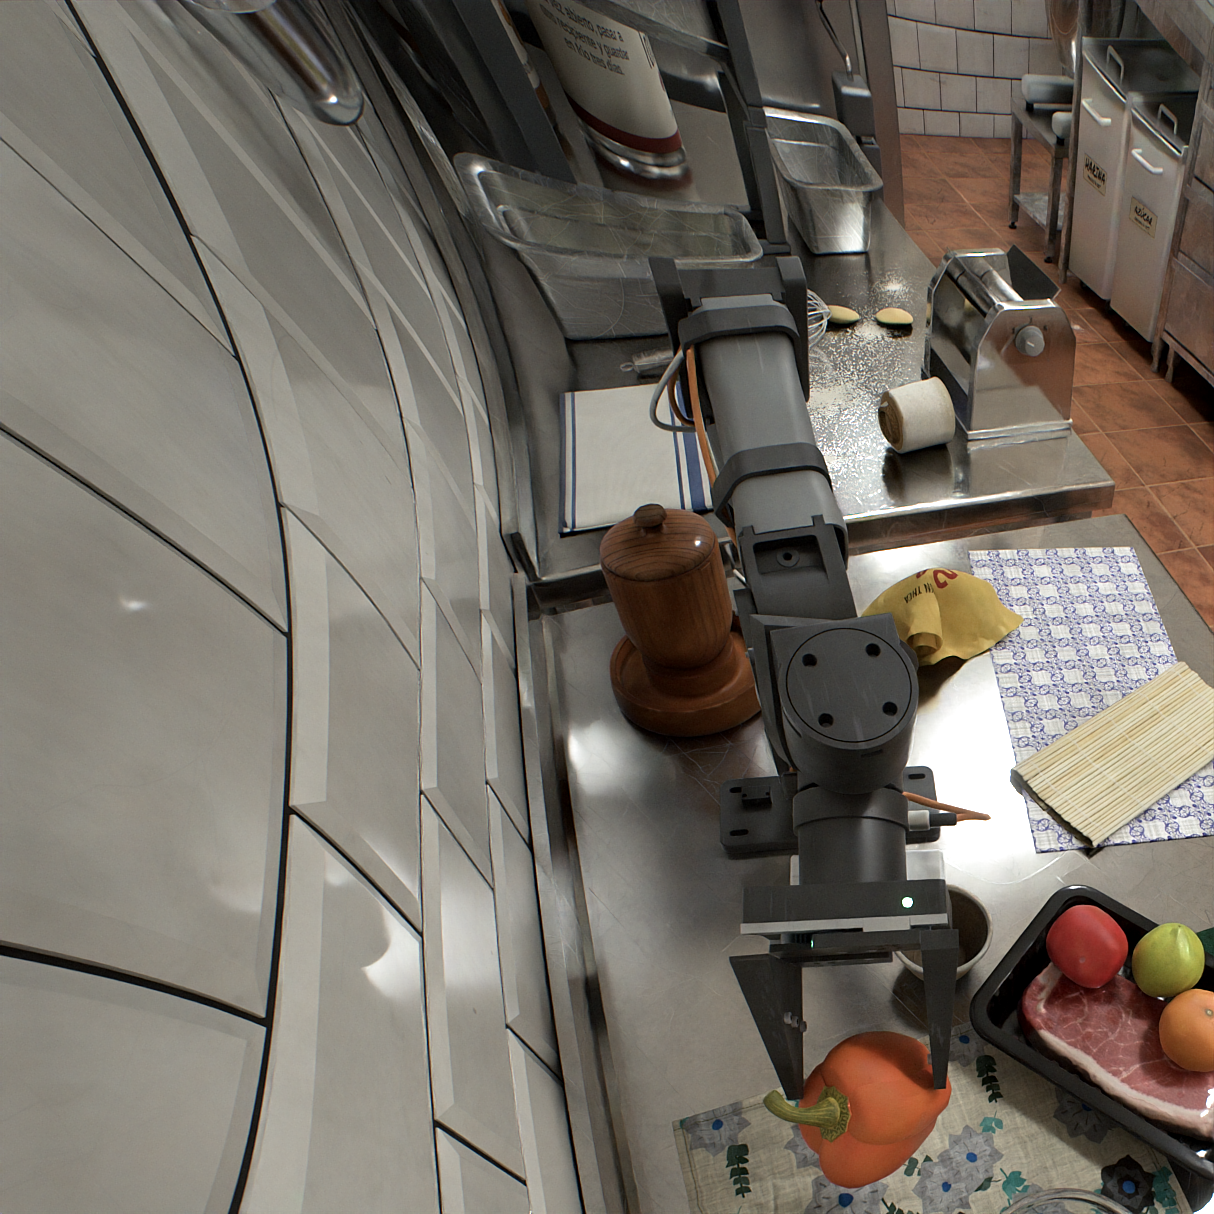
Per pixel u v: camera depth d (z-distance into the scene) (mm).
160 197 493
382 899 365
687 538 685
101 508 311
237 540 357
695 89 1629
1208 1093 624
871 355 1177
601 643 839
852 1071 453
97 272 398
